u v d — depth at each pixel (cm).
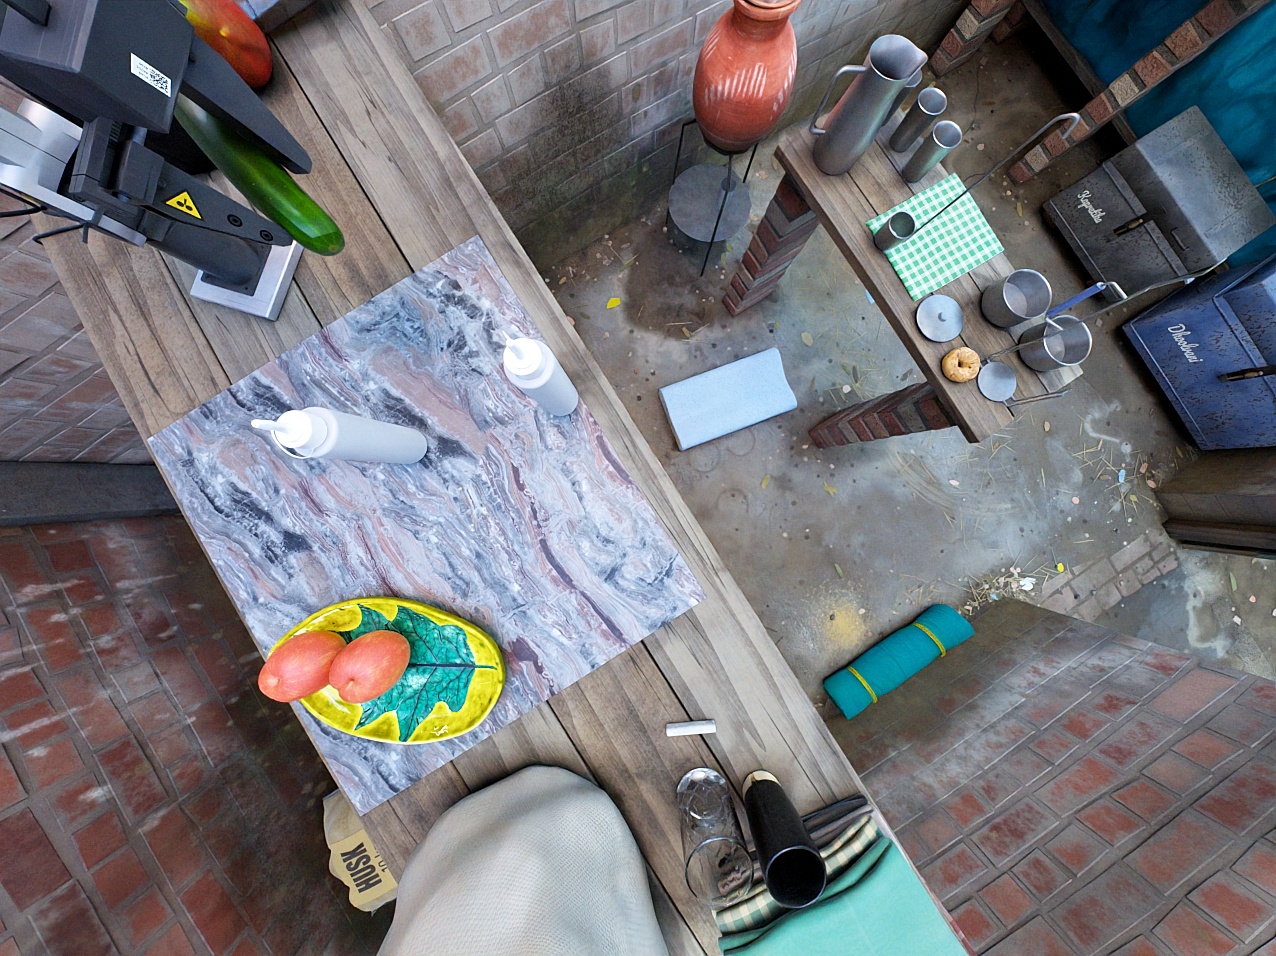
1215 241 113.3
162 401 46.0
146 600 105.1
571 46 82.0
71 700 83.0
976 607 143.9
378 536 45.2
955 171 152.4
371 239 47.1
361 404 45.9
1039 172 148.1
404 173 47.5
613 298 148.7
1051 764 91.3
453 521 45.3
